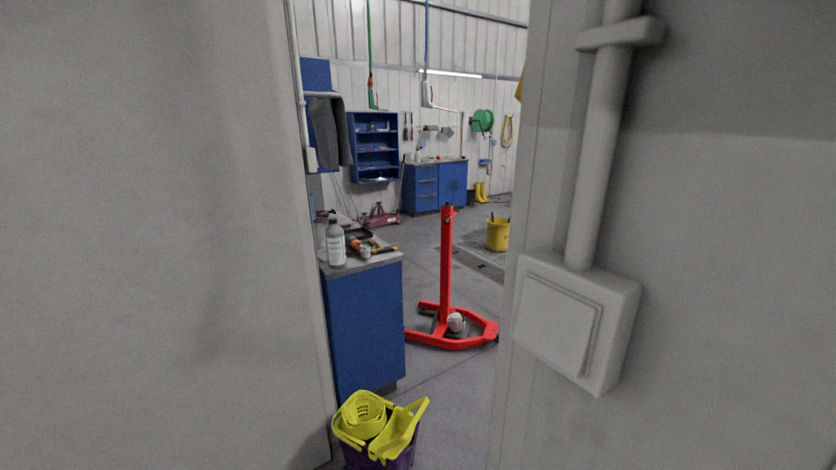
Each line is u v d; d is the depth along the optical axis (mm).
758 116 159
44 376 885
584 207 221
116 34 772
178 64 848
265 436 1316
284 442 1375
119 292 922
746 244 172
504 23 5773
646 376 230
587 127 210
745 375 183
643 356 229
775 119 154
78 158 799
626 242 223
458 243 4259
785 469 176
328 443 1508
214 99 910
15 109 721
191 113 892
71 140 783
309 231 1212
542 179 269
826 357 155
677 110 185
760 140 160
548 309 246
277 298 1176
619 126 212
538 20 244
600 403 265
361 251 1603
